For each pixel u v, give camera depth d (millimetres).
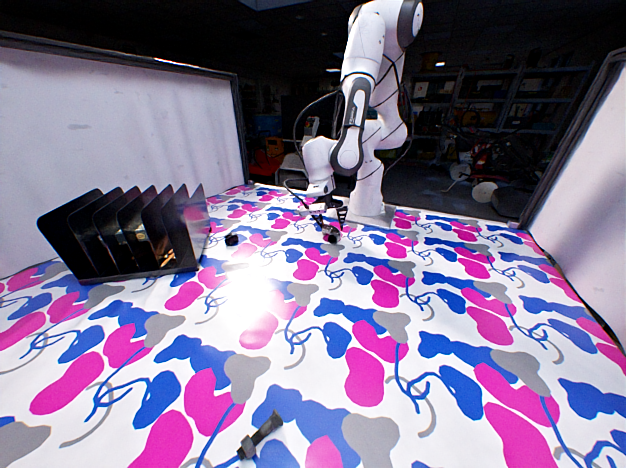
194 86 1029
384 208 1101
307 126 2560
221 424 352
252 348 465
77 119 714
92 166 772
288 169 2488
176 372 421
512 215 2769
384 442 335
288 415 364
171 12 4126
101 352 454
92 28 5018
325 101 3337
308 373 422
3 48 564
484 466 314
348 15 4164
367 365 436
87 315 534
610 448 332
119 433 342
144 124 884
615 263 533
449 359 448
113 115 786
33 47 581
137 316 533
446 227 955
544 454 325
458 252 787
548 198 856
